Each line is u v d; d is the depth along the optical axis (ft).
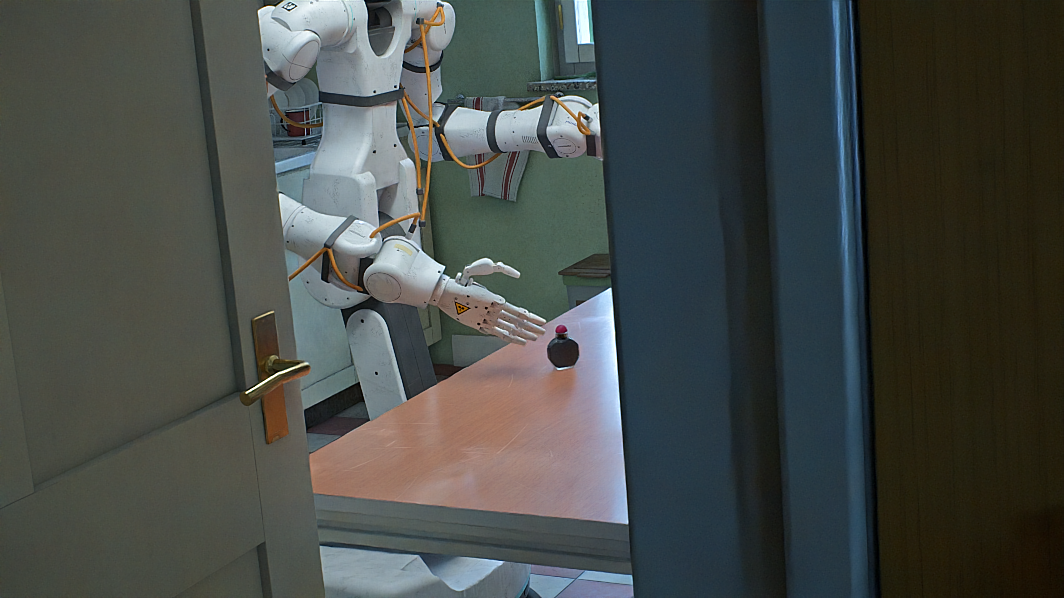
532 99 17.869
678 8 1.452
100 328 5.605
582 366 9.217
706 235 1.490
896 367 1.433
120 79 5.657
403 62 10.612
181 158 5.958
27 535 5.262
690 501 1.560
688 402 1.537
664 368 1.539
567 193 18.208
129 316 5.734
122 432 5.719
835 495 1.465
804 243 1.423
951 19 1.344
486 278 18.911
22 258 5.272
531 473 7.507
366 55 9.656
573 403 8.532
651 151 1.495
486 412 8.500
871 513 1.485
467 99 18.202
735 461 1.529
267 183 6.345
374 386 10.166
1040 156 1.338
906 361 1.428
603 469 7.480
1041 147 1.336
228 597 6.276
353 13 9.461
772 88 1.404
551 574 12.946
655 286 1.524
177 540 5.928
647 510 1.582
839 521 1.469
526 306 18.766
